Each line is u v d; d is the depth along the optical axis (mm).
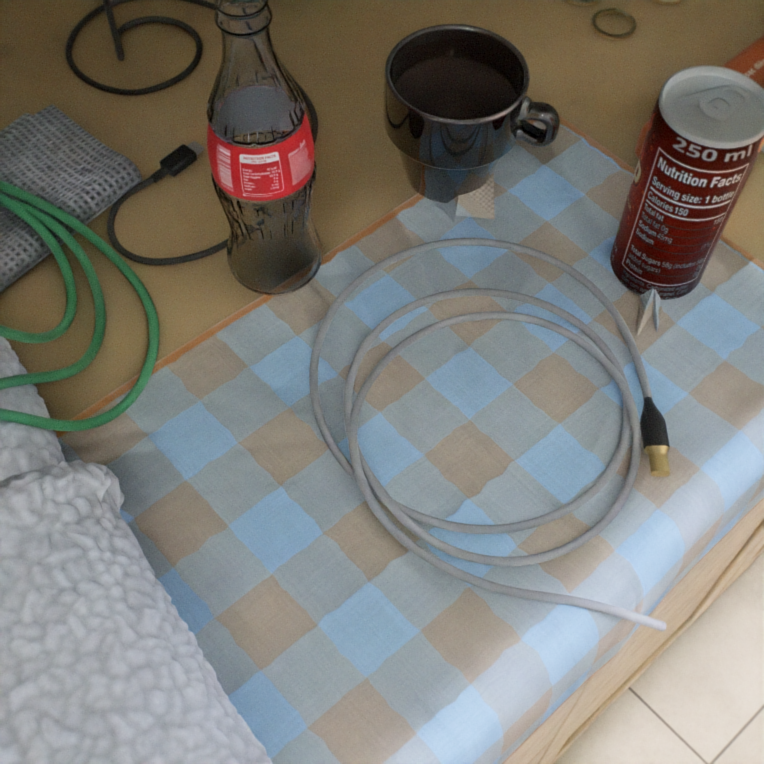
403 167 614
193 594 486
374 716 458
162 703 401
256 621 480
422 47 590
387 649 475
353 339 565
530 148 645
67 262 577
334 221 611
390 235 605
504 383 553
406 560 498
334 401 544
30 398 494
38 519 439
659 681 1311
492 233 608
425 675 468
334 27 702
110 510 463
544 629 480
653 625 492
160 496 513
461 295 580
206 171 630
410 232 607
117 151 637
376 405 544
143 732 393
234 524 506
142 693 402
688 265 557
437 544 497
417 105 614
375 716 458
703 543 542
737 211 623
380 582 492
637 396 550
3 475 461
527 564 495
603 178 633
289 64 682
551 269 595
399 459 527
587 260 599
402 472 523
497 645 476
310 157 515
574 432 538
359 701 462
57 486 449
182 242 600
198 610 482
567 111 665
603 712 1228
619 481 523
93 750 388
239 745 404
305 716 458
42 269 587
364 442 532
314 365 550
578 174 635
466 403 545
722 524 550
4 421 477
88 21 698
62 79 669
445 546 497
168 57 683
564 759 1258
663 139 498
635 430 531
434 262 595
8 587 422
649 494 518
